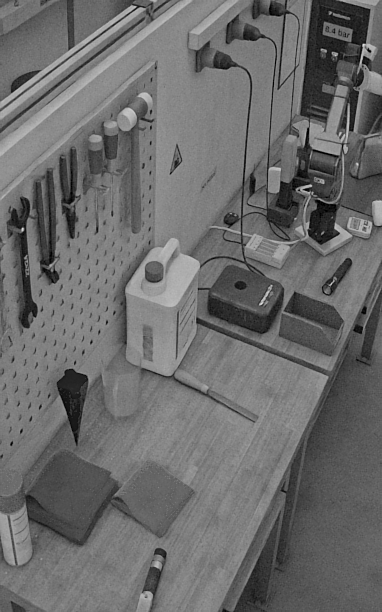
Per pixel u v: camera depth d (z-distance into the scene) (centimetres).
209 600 171.1
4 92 387.5
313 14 393.8
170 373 216.7
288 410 211.0
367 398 341.0
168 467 196.4
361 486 308.0
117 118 180.5
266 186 281.3
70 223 174.7
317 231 258.6
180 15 202.3
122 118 179.8
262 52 267.5
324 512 298.9
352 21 385.7
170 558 178.2
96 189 176.9
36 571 174.2
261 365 222.4
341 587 276.3
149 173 210.6
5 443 176.3
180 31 205.0
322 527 294.1
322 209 257.3
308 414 210.3
